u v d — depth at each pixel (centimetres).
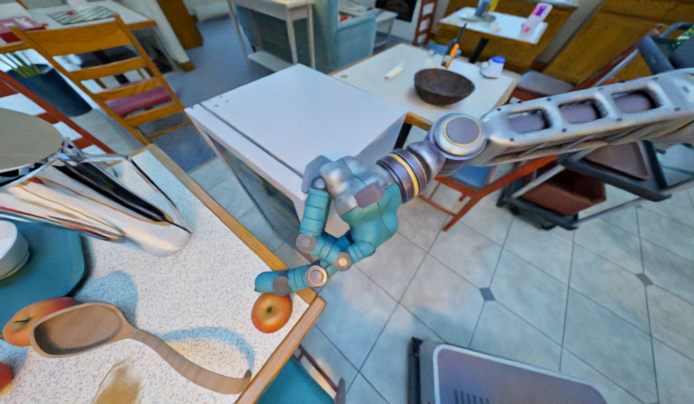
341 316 96.7
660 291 110.0
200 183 141.4
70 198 21.3
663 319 101.8
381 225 24.0
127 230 28.3
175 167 51.0
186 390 27.2
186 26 266.9
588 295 107.2
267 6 162.8
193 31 275.2
